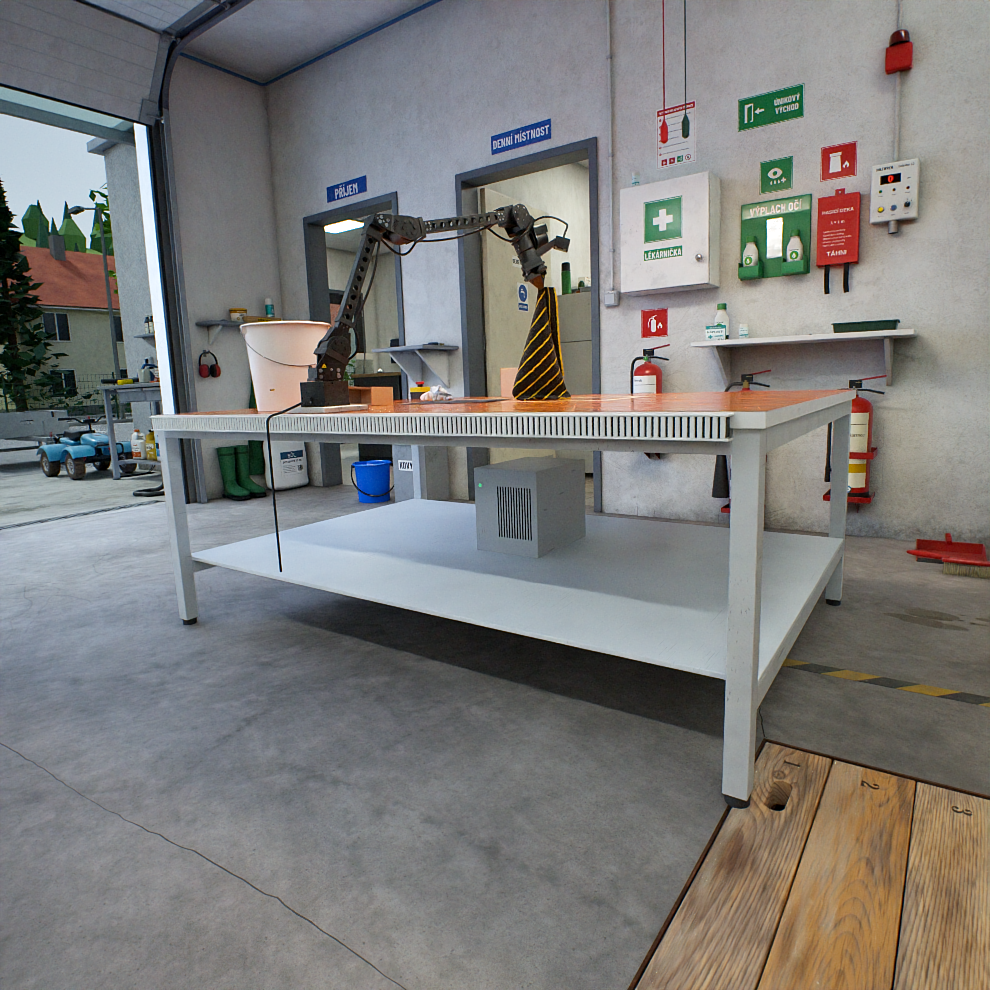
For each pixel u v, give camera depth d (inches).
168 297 176.58
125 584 106.80
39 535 148.22
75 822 46.57
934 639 72.94
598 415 45.68
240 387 196.80
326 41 175.25
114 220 260.10
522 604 63.24
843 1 108.69
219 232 187.65
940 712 57.27
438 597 66.26
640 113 132.01
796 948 34.18
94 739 58.16
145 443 245.28
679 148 128.60
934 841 41.52
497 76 149.68
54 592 103.54
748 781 45.21
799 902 37.27
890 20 105.32
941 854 40.33
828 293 115.92
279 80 192.08
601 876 40.03
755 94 119.10
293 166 194.03
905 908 36.34
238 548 90.14
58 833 45.38
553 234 215.52
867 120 109.61
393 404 87.06
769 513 129.49
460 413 54.16
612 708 60.88
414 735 57.44
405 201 171.13
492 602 64.14
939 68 102.62
